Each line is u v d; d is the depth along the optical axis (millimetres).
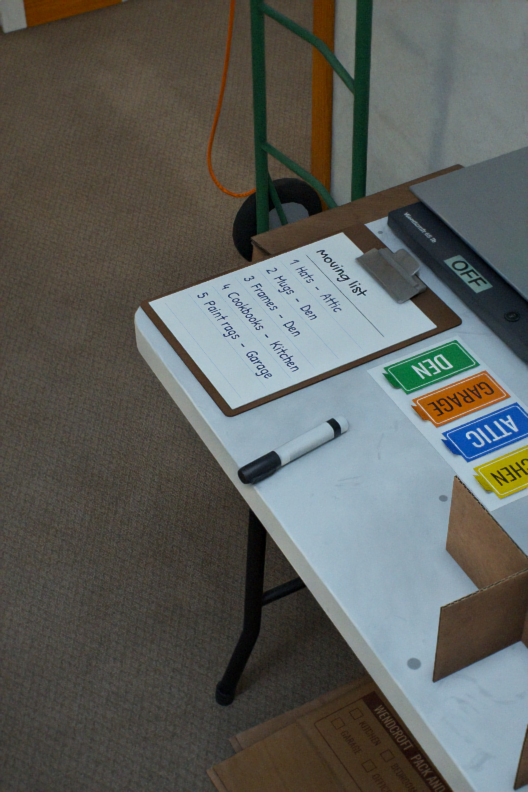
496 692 1292
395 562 1404
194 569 2345
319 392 1582
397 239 1783
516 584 1260
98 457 2534
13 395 2654
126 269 2924
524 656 1320
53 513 2439
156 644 2236
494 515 1447
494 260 1672
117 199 3102
